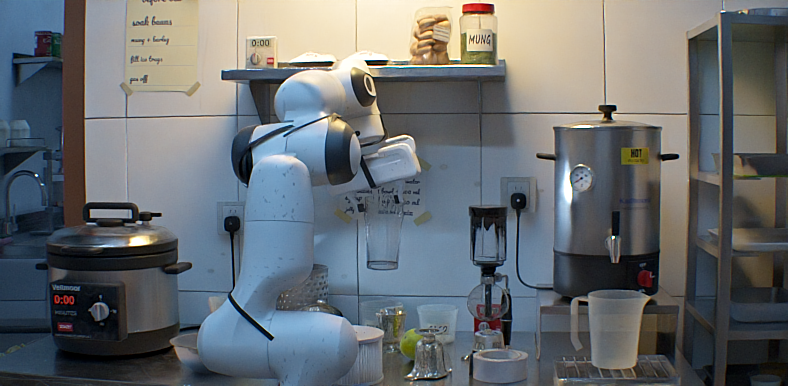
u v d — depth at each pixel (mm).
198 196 2422
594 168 1970
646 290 1989
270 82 2294
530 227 2326
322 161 1556
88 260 1990
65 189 2468
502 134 2321
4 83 4105
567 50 2288
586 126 1971
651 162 1985
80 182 2461
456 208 2344
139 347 2036
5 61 4106
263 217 1470
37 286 3371
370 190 2366
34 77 4401
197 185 2421
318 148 1555
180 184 2426
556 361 1949
